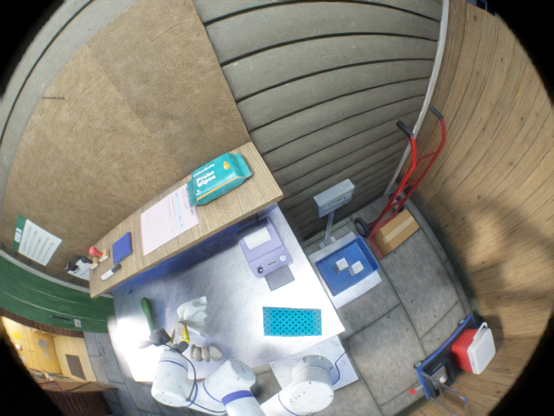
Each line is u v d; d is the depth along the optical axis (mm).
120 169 386
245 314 682
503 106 306
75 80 148
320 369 555
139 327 707
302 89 492
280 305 676
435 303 1136
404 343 1067
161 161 445
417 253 1393
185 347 460
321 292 669
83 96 189
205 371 578
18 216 167
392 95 632
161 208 497
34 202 218
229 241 840
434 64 505
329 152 803
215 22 251
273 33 316
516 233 438
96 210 423
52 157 212
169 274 821
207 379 350
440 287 1184
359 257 1434
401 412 658
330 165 890
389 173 1334
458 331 812
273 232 695
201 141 462
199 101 369
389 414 708
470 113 581
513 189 429
